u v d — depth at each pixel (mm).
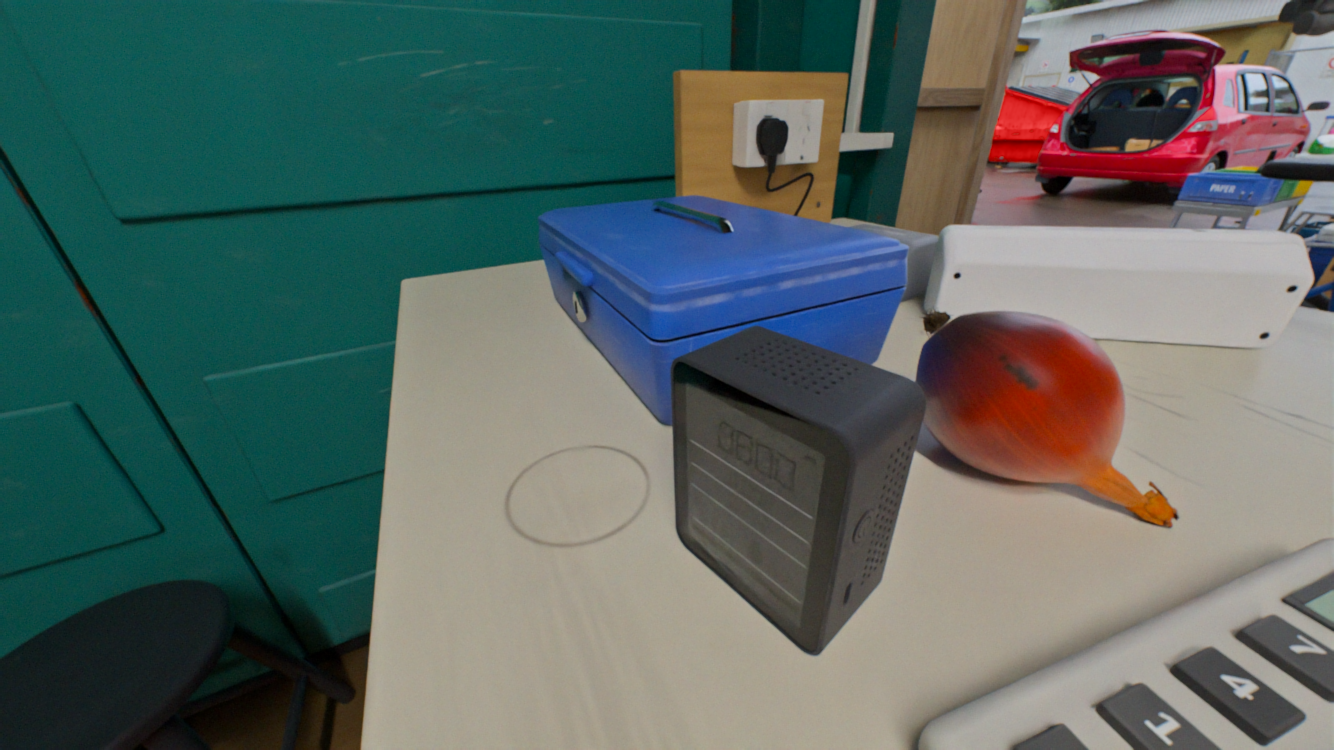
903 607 152
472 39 714
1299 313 355
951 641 141
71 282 636
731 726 123
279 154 668
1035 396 168
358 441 871
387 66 683
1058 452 170
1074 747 99
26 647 638
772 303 234
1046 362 169
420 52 693
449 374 308
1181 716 104
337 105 675
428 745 121
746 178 629
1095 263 305
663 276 214
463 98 738
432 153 748
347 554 963
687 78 543
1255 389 262
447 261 832
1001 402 173
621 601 157
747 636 145
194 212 653
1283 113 6055
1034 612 149
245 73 622
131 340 686
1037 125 9576
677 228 305
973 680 131
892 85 730
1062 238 315
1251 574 140
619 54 812
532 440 239
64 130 582
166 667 608
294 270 739
